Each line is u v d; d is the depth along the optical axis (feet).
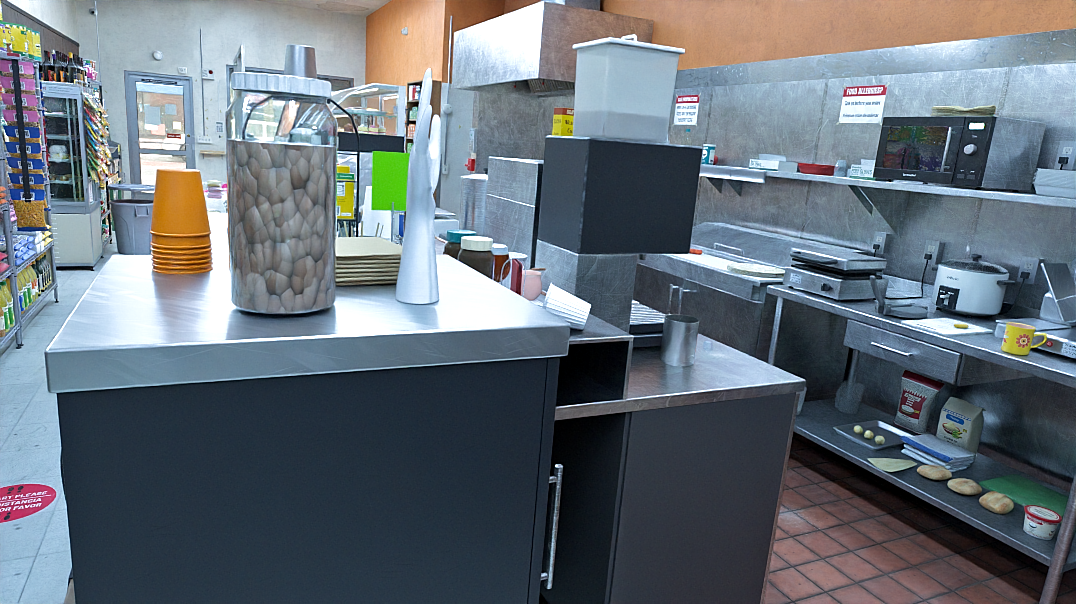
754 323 11.490
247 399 2.393
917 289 11.341
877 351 9.377
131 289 2.873
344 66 38.795
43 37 26.203
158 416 2.283
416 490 2.763
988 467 9.923
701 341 7.333
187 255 3.219
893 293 11.282
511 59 18.539
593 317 5.819
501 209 7.812
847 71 12.684
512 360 2.808
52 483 9.156
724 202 15.814
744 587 6.625
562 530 6.615
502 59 19.100
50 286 17.068
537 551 3.108
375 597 2.800
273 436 2.463
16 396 11.806
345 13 38.105
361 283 3.264
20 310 14.390
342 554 2.691
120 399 2.222
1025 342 7.827
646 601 6.099
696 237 14.696
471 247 5.082
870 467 9.704
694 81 16.661
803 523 9.585
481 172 24.186
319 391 2.496
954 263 9.844
